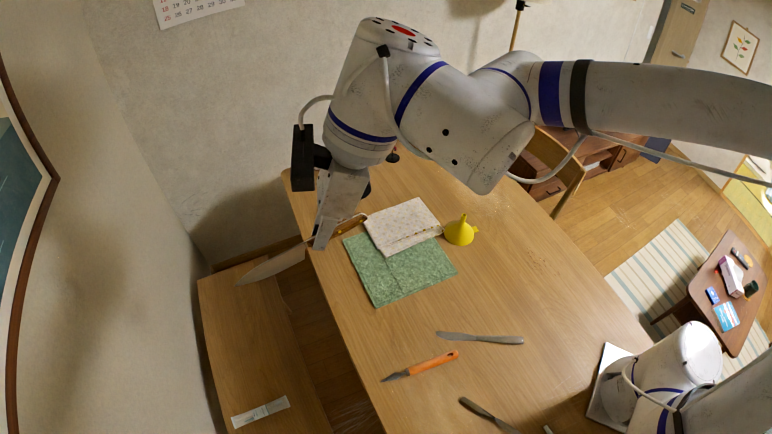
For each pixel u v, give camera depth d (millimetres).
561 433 629
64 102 532
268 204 1571
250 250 1739
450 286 898
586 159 2044
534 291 887
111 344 547
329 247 976
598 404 656
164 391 696
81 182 594
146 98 931
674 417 337
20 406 208
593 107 311
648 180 2362
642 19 1678
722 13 1546
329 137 398
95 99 713
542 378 723
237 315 1119
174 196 1274
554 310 846
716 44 1786
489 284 903
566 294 879
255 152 1331
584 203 2134
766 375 186
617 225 2007
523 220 1062
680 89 235
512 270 933
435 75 310
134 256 814
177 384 788
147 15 737
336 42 1137
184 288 1163
